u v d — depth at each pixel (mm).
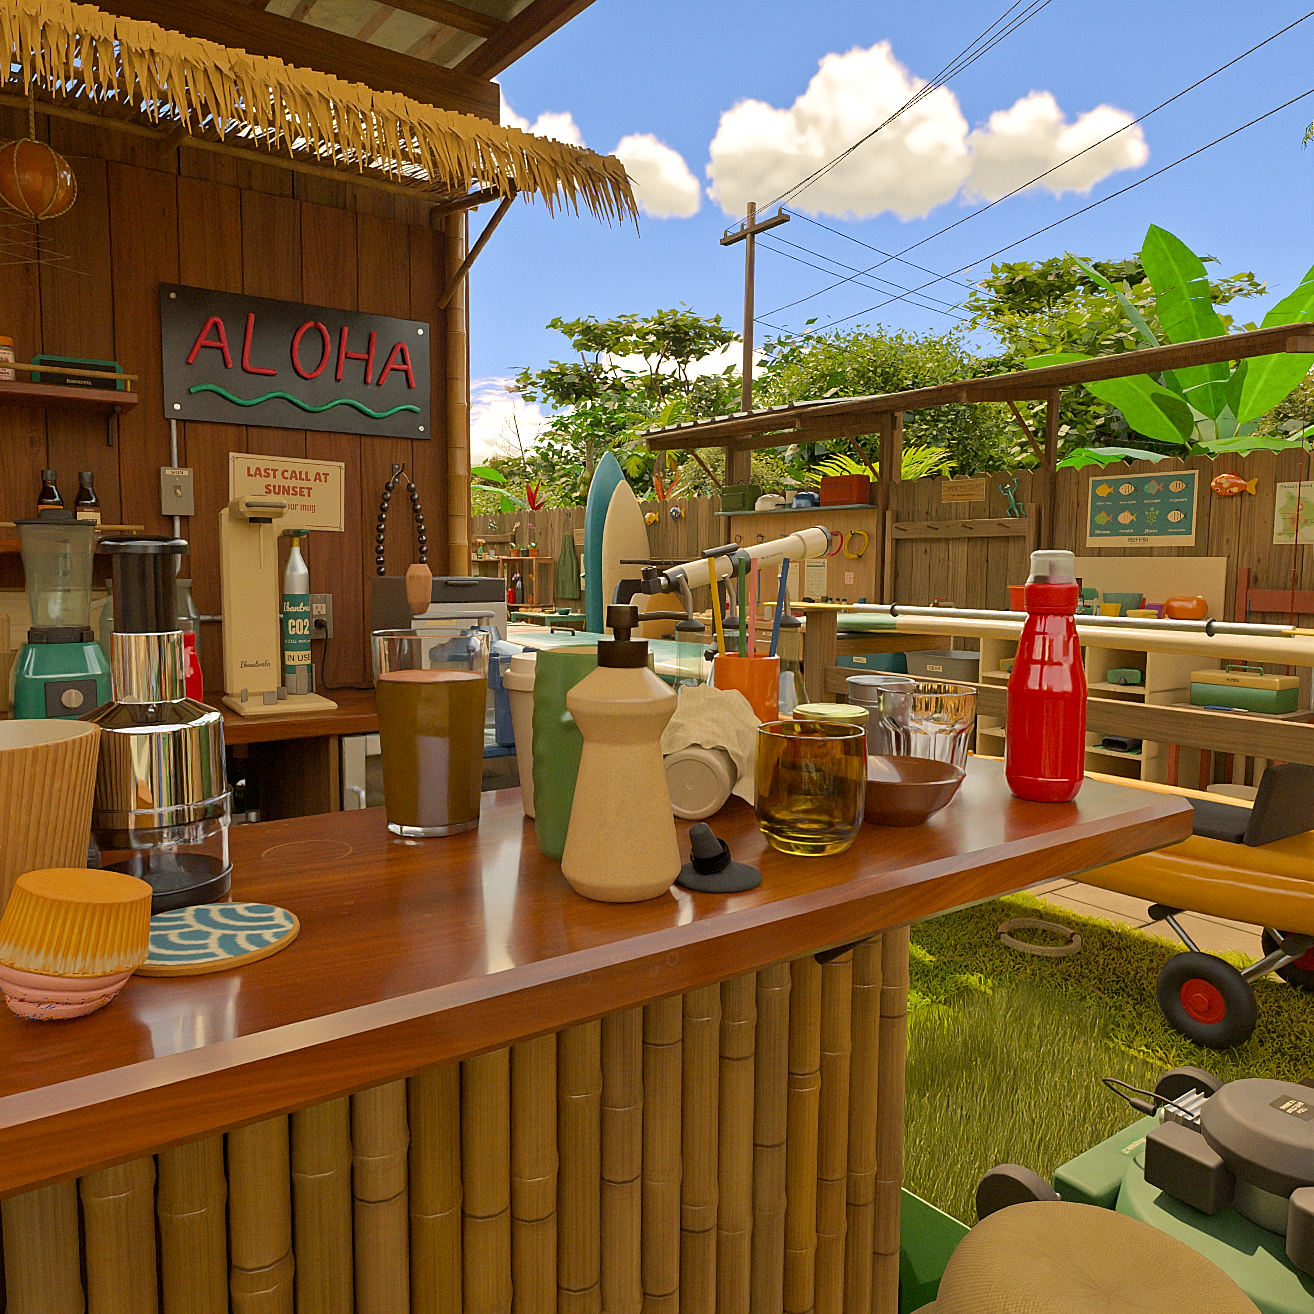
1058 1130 2104
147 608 561
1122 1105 2246
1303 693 4498
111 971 427
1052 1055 2421
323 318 2656
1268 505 4583
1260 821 2564
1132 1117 2110
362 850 689
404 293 2795
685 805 772
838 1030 1018
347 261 2698
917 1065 2351
